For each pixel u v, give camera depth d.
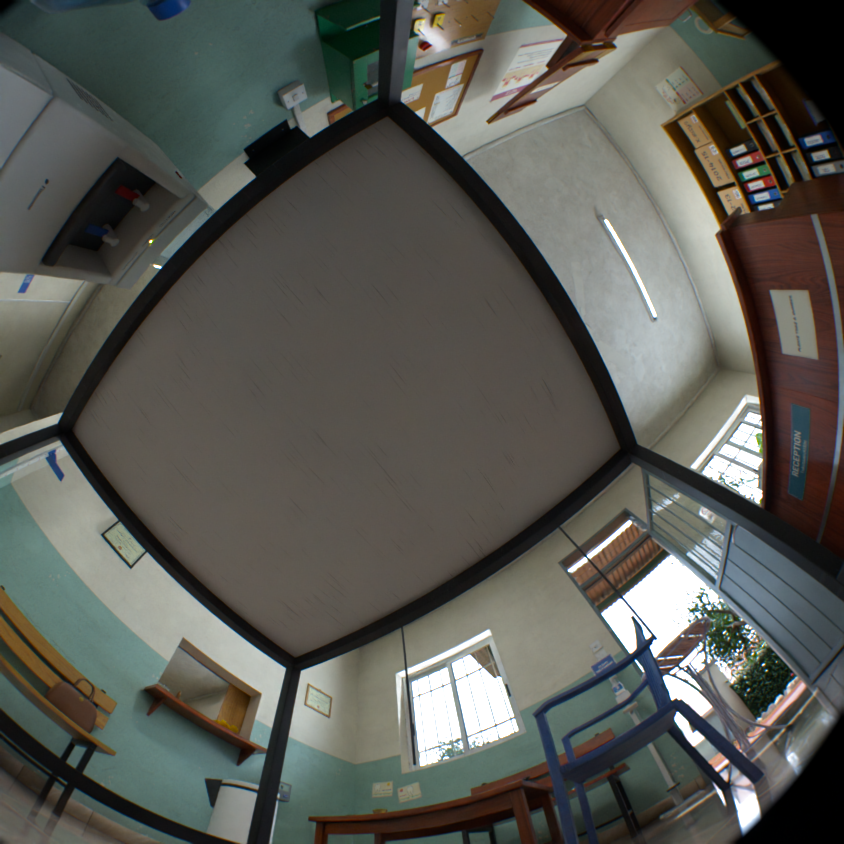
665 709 0.438
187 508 0.683
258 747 1.404
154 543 0.692
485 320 0.572
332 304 0.570
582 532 2.761
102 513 1.881
